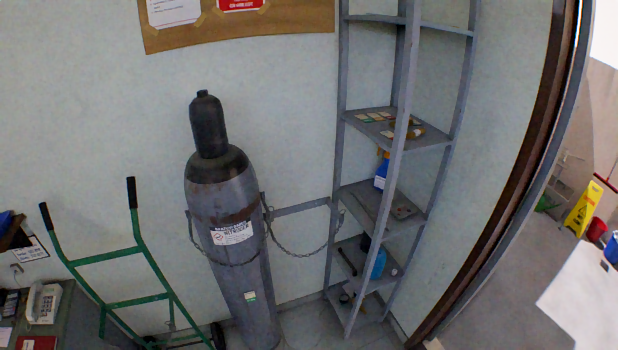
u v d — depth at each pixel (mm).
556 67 364
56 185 700
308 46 761
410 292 1229
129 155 760
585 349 849
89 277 963
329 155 1037
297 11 671
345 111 913
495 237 739
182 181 884
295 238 1248
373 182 1118
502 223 692
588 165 1709
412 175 1066
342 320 1421
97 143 695
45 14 414
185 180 700
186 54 658
